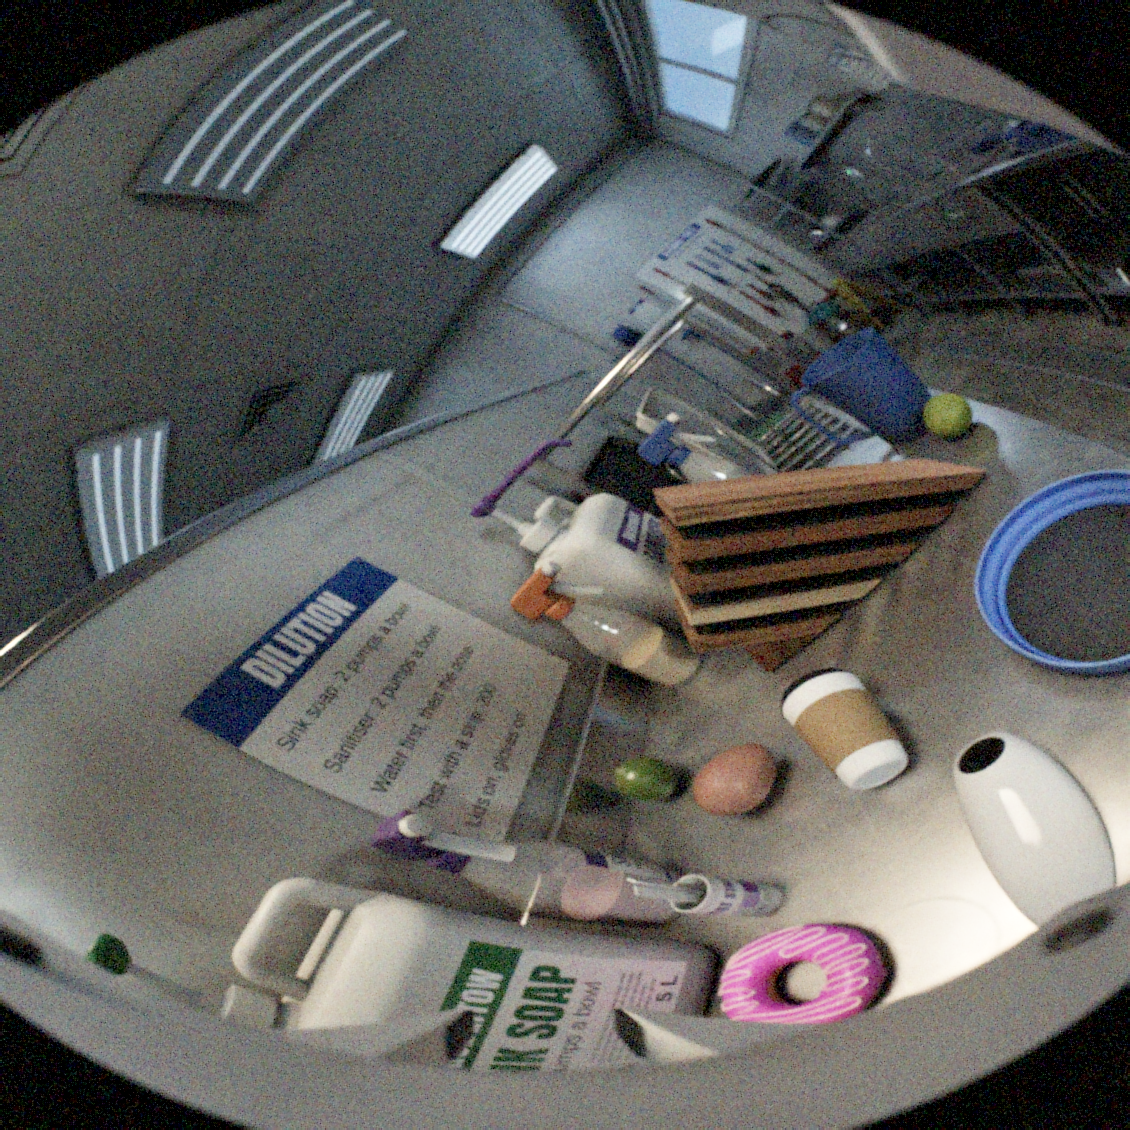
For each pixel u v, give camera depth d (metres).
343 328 2.469
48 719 0.202
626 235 2.877
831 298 2.819
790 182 1.929
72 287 0.664
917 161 0.814
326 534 0.523
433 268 2.595
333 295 2.055
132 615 0.313
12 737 0.168
